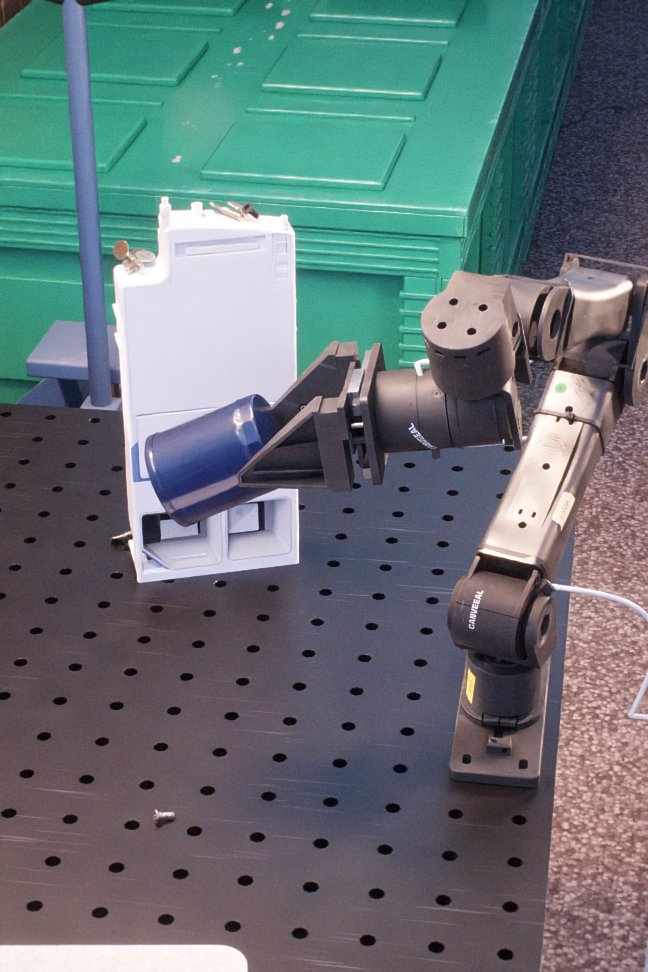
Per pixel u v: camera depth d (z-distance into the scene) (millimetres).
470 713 1658
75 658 1762
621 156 4904
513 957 1428
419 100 3399
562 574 1882
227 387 1788
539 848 1533
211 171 3063
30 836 1548
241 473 1457
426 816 1567
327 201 2995
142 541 1850
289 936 1448
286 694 1713
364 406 1407
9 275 3206
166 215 1693
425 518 1975
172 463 1469
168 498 1474
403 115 3310
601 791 2713
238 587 1864
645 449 3572
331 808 1577
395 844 1538
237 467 1458
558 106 4944
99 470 2064
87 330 2825
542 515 1623
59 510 1991
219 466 1460
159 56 3575
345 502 2003
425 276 3037
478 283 1387
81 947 1435
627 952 2437
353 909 1473
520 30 3761
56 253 3173
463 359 1363
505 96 3422
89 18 3842
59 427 2148
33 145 3166
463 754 1621
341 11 3821
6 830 1554
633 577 3194
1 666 1752
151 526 1881
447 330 1367
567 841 2621
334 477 1426
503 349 1375
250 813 1572
